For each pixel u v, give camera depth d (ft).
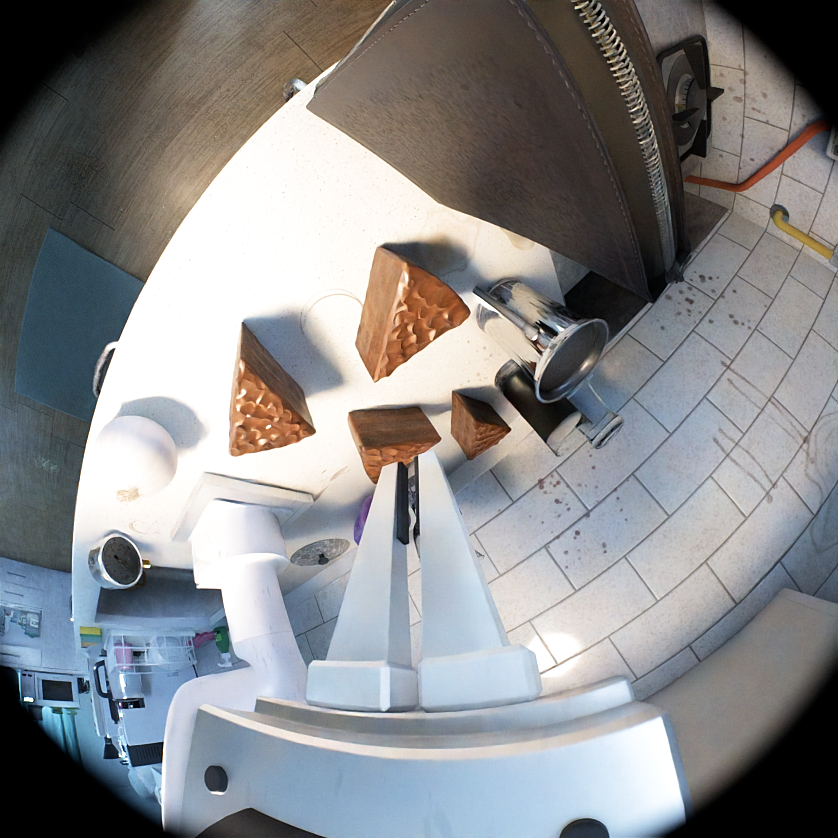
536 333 0.877
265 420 0.738
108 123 1.142
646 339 1.593
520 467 1.795
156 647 1.801
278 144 0.485
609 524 1.379
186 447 0.899
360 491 1.644
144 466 0.627
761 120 0.628
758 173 0.879
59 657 2.402
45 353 1.959
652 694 0.835
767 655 0.452
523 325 0.819
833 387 0.745
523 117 0.181
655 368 1.509
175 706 0.494
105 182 1.487
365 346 0.881
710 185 1.305
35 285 1.517
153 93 1.209
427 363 1.197
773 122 0.565
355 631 0.201
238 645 0.789
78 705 1.972
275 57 1.516
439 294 0.731
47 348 1.952
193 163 1.889
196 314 0.654
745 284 1.240
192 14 0.831
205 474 1.006
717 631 0.805
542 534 1.565
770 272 1.125
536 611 1.395
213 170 2.041
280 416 0.750
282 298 0.754
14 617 2.098
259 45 1.361
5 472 2.102
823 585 0.506
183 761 0.319
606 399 1.635
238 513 1.113
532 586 1.470
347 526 1.892
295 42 1.473
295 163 0.534
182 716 0.468
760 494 0.929
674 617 0.977
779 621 0.533
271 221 0.604
